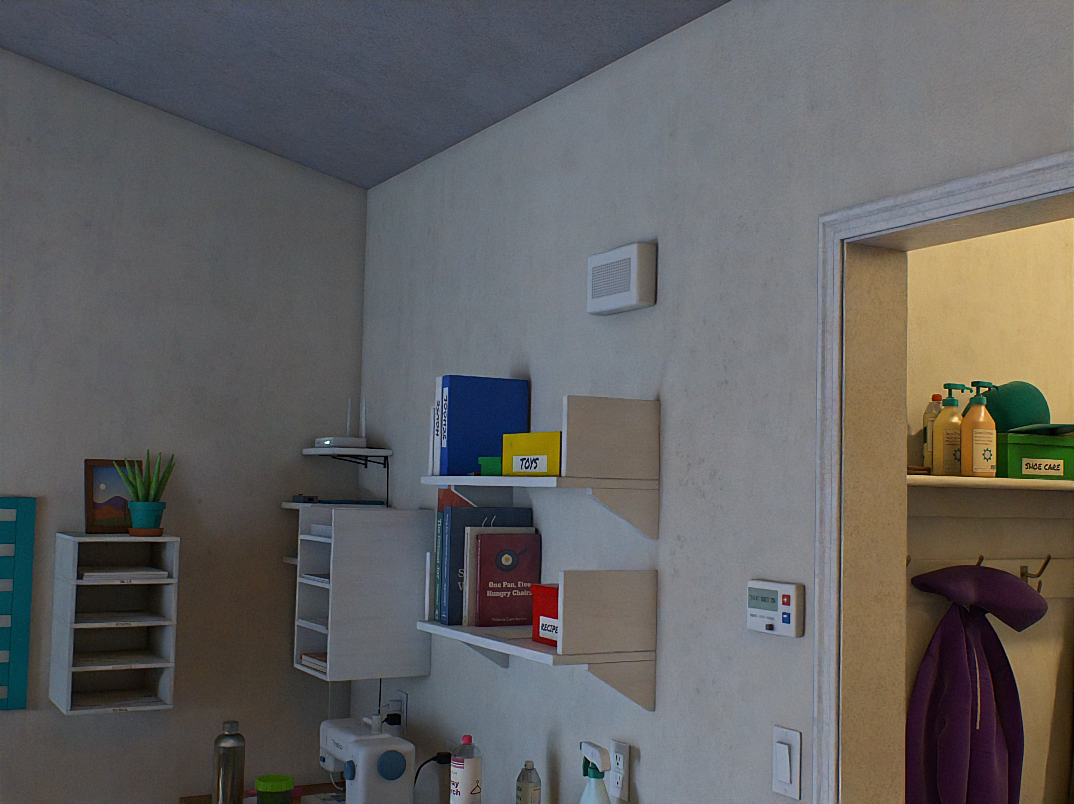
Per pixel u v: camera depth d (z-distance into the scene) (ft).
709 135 8.035
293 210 12.882
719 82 7.971
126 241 12.055
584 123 9.416
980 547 9.160
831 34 7.077
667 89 8.477
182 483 12.215
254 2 9.460
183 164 12.353
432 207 11.784
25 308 11.586
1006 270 9.422
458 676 10.790
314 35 9.796
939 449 8.391
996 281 9.364
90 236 11.895
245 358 12.571
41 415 11.614
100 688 11.737
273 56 10.375
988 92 6.076
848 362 6.863
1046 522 9.518
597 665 8.030
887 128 6.656
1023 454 8.499
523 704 9.769
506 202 10.464
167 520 12.130
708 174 8.023
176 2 9.768
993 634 8.868
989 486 8.122
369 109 11.043
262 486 12.600
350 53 9.975
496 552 9.447
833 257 6.927
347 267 13.142
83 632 11.685
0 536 11.342
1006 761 8.743
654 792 8.187
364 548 11.033
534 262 9.986
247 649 12.455
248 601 12.481
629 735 8.473
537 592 8.526
